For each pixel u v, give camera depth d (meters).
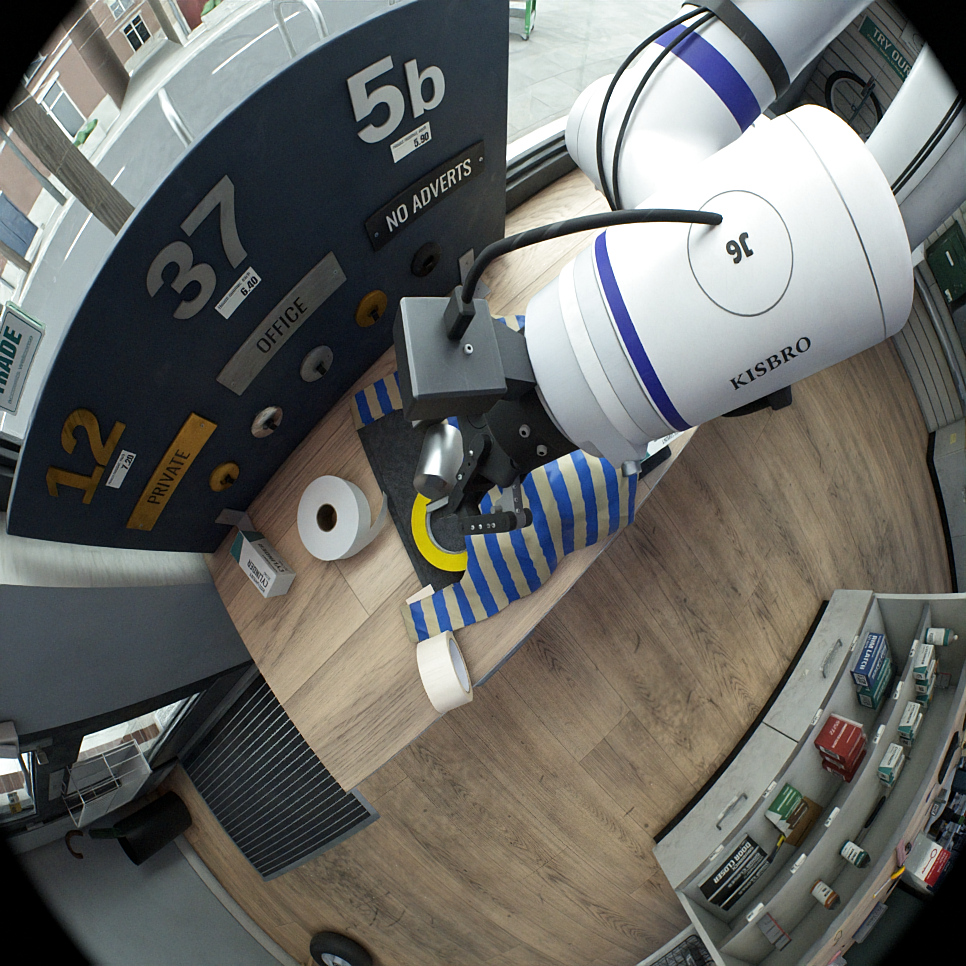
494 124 0.349
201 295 0.241
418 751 1.068
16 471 0.117
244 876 0.938
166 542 0.395
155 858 0.672
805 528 1.132
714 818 0.793
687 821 0.880
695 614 1.109
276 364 0.392
